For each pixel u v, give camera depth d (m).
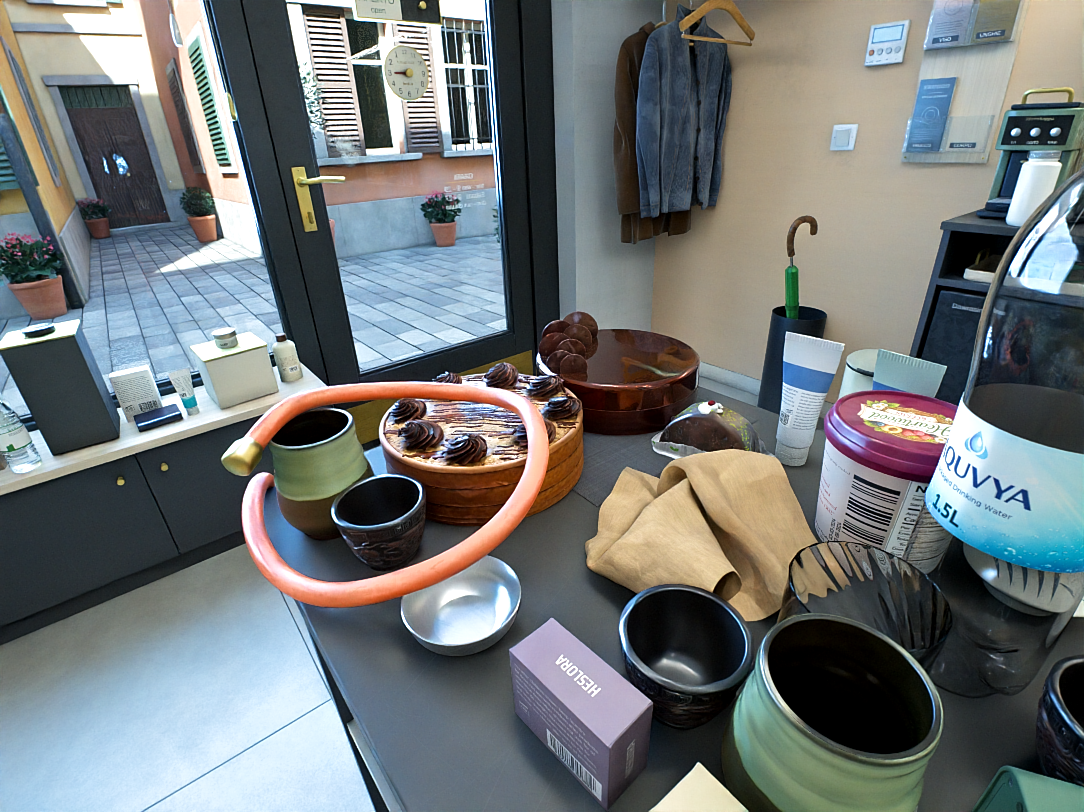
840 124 1.844
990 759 0.275
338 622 0.383
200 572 1.561
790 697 0.282
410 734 0.306
